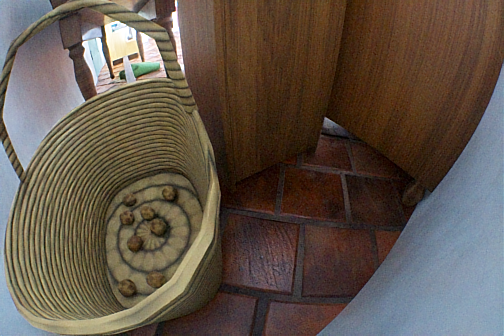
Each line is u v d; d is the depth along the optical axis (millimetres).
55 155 222
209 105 326
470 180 142
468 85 176
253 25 221
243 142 357
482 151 134
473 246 72
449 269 86
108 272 266
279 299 282
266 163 439
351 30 325
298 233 371
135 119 360
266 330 239
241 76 267
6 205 117
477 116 181
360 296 247
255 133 360
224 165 389
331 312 256
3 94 62
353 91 404
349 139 607
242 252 341
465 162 191
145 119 370
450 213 157
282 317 255
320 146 567
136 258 299
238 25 211
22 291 52
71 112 257
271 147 413
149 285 256
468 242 82
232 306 267
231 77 260
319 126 472
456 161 249
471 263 63
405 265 188
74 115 267
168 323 232
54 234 170
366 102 388
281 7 219
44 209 165
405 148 349
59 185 221
